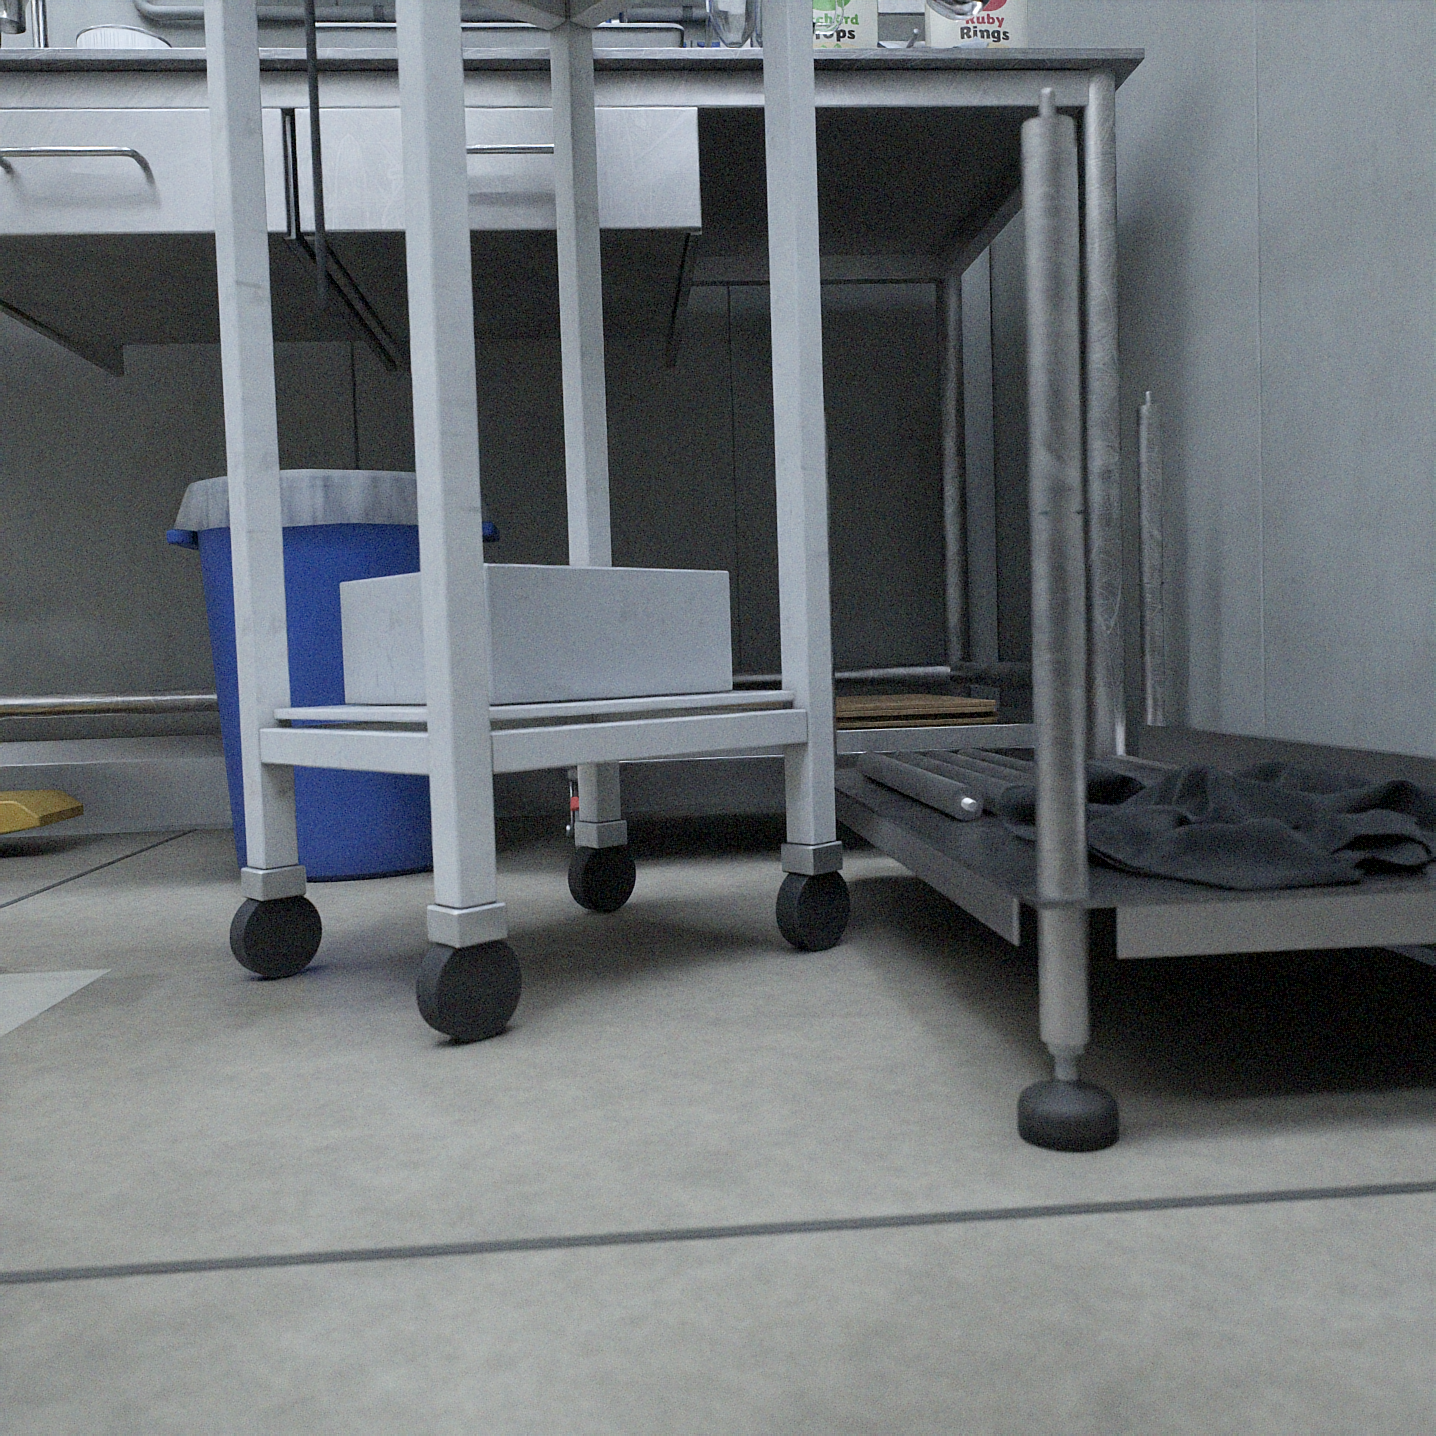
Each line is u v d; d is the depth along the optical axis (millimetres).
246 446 1056
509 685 954
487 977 888
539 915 1323
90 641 2192
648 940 1187
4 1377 477
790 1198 612
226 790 2170
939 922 1224
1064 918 662
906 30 2243
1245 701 1411
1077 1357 467
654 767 2220
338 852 1570
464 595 868
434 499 861
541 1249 567
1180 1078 763
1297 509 1289
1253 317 1363
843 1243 563
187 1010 993
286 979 1083
